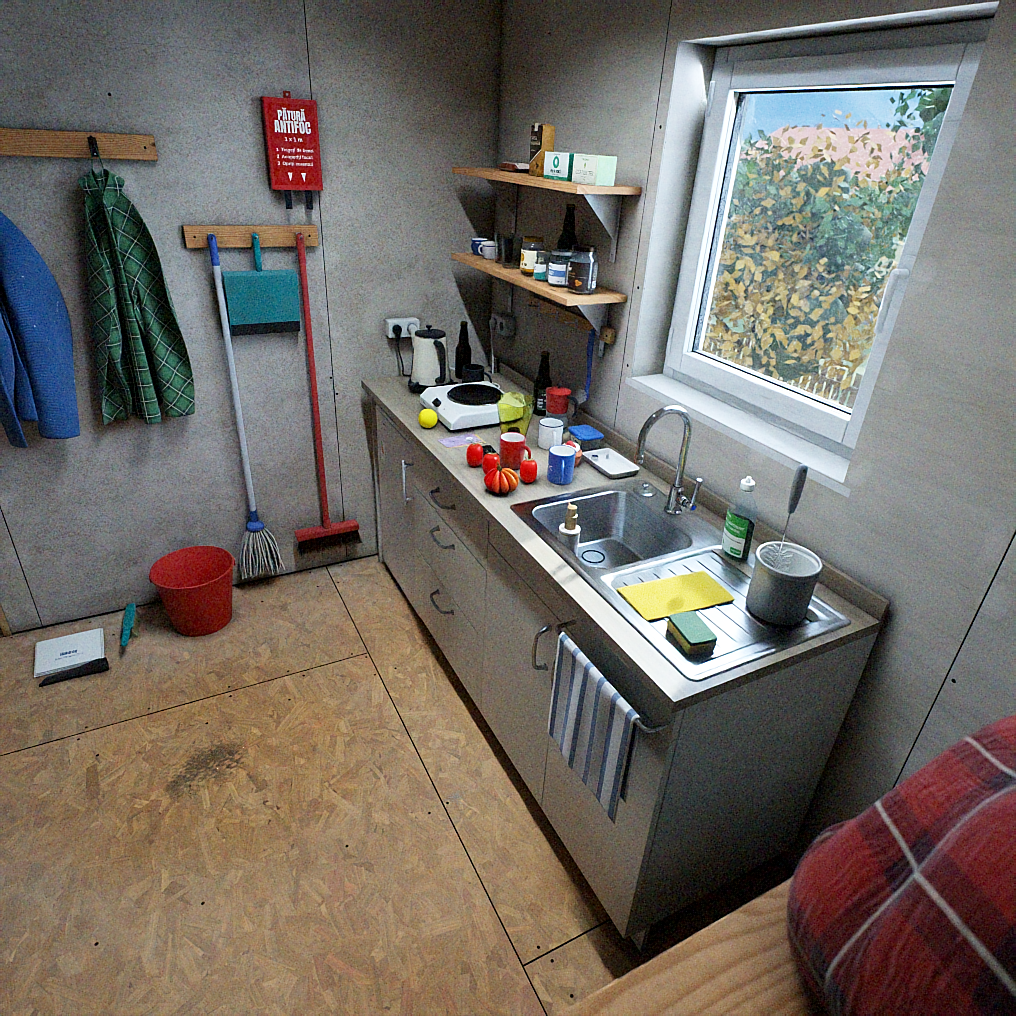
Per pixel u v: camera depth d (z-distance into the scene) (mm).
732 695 1323
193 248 2297
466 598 2147
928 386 1317
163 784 2046
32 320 2095
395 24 2275
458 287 2796
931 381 1310
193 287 2350
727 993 463
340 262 2537
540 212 2427
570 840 1781
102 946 1639
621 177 2004
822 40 1509
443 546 2154
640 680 1319
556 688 1554
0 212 1973
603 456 2175
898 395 1373
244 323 2430
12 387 2148
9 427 2172
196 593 2511
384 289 2659
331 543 2993
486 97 2513
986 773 459
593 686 1397
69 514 2496
